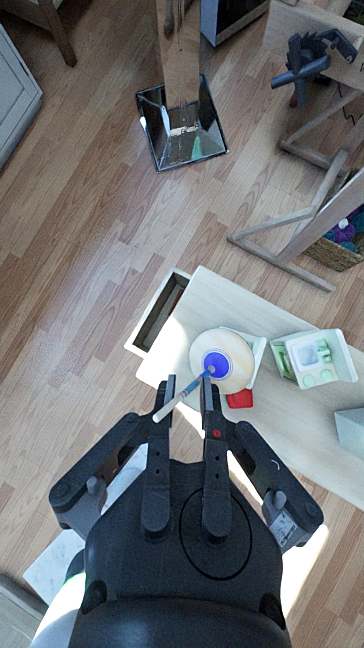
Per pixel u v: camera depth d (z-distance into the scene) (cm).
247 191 109.0
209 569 8.7
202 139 110.0
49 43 120.0
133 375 104.3
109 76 117.0
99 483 11.6
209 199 109.5
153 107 112.3
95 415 103.6
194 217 109.1
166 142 110.1
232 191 109.3
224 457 12.0
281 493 11.1
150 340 70.9
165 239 108.8
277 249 106.2
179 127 108.0
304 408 45.3
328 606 93.4
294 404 45.4
